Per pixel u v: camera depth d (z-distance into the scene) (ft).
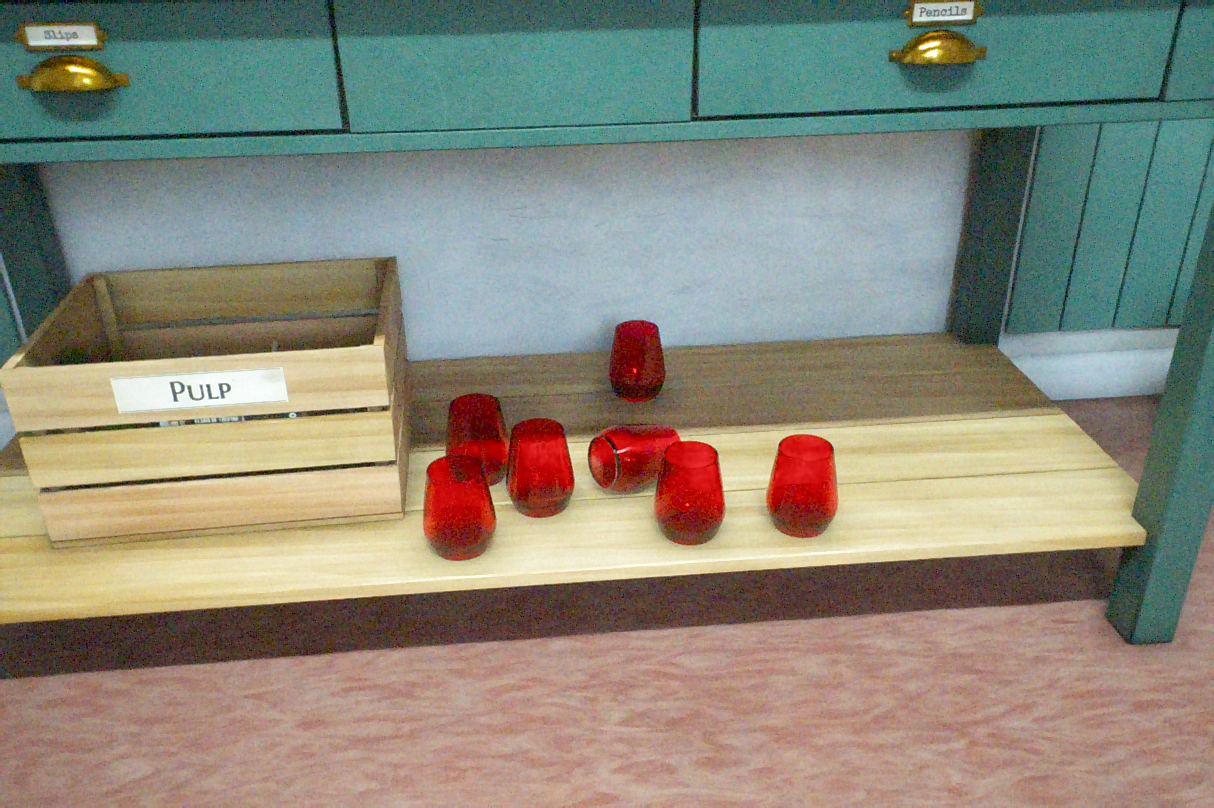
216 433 4.078
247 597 3.966
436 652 4.420
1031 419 5.052
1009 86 3.305
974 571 4.859
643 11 3.102
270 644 4.485
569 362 5.701
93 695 4.235
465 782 3.800
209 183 5.355
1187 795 3.714
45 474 4.067
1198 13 3.257
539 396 5.347
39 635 4.569
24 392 3.906
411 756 3.914
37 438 4.000
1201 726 4.000
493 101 3.180
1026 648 4.391
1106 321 6.152
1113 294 6.075
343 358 4.002
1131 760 3.855
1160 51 3.299
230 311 4.920
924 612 4.604
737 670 4.294
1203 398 3.866
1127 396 6.375
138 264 5.514
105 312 4.809
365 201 5.468
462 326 5.837
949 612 4.602
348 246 5.570
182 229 5.450
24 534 4.330
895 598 4.692
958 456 4.755
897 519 4.316
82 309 4.601
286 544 4.227
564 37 3.115
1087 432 5.993
